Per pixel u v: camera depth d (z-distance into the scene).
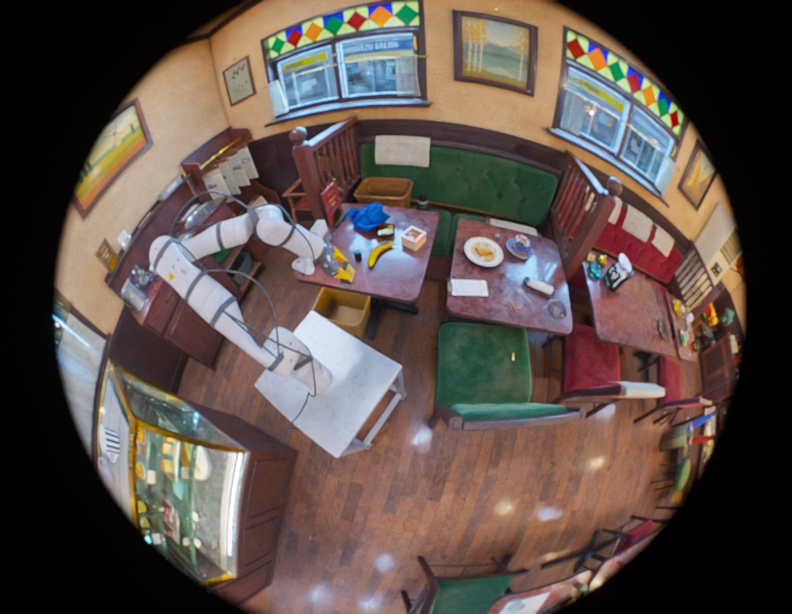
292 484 1.068
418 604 0.347
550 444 1.123
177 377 1.346
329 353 0.829
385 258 1.094
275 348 0.490
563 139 0.871
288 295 1.800
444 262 1.551
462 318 1.578
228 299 0.440
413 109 1.128
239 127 1.270
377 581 0.634
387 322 1.644
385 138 1.297
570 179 1.045
